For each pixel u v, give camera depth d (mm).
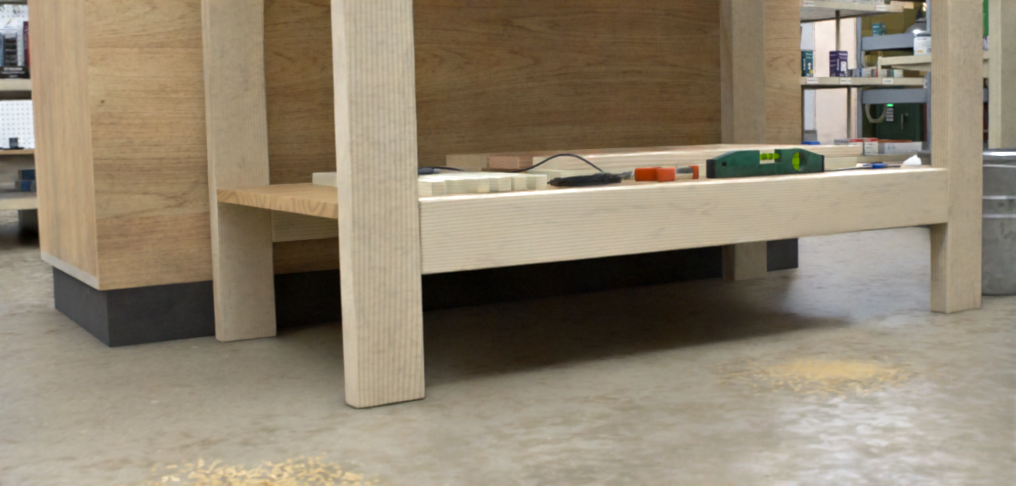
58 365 1645
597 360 1599
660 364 1562
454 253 1404
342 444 1205
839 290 2177
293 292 1926
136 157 1779
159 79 1788
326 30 1925
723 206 1619
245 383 1505
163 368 1611
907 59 3343
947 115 1860
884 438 1170
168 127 1801
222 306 1794
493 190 1511
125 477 1100
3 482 1087
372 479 1082
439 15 2030
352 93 1322
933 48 1873
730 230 1628
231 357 1680
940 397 1331
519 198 1446
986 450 1114
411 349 1383
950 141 1862
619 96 2241
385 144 1348
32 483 1084
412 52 1358
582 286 2226
